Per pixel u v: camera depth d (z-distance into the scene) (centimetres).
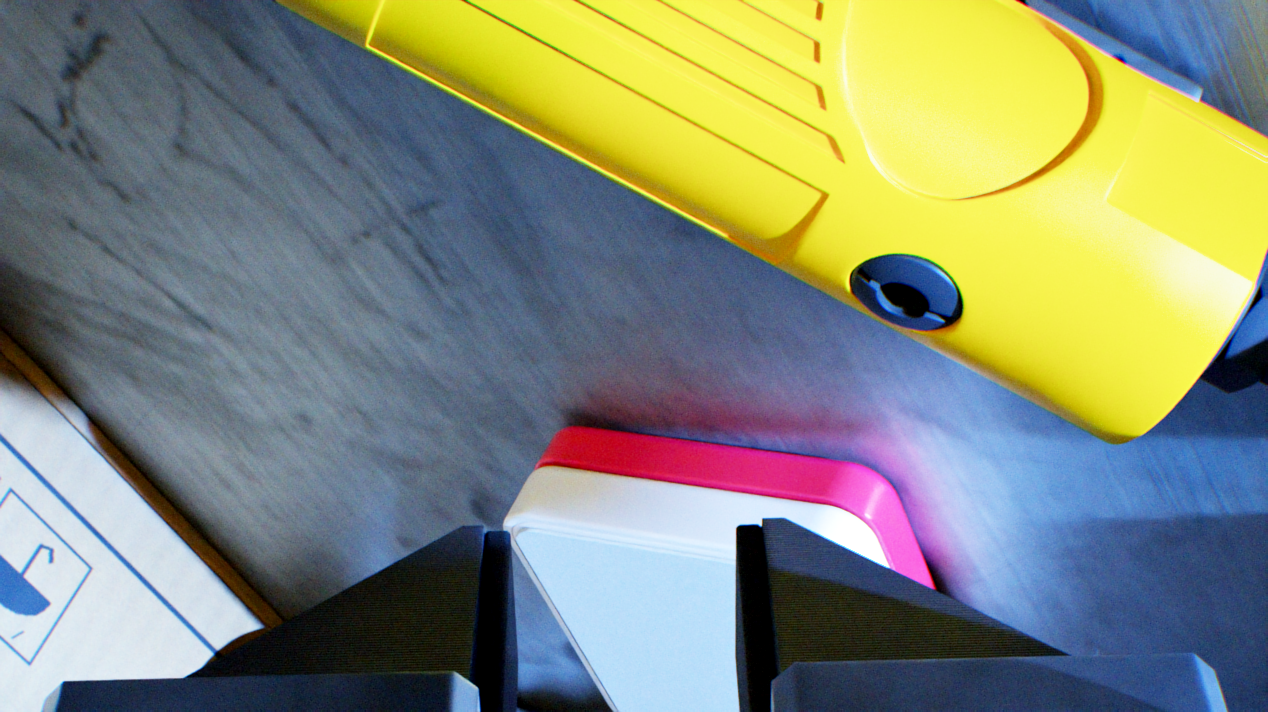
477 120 37.6
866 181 28.3
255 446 49.5
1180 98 29.2
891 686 16.4
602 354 41.4
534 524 42.5
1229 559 38.4
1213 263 28.4
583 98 28.5
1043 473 38.7
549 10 27.9
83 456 51.5
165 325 47.1
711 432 41.9
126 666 52.6
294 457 49.2
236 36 38.5
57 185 44.6
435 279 41.7
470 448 45.9
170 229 44.1
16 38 41.2
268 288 44.3
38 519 50.8
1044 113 28.4
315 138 39.8
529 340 42.0
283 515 51.5
